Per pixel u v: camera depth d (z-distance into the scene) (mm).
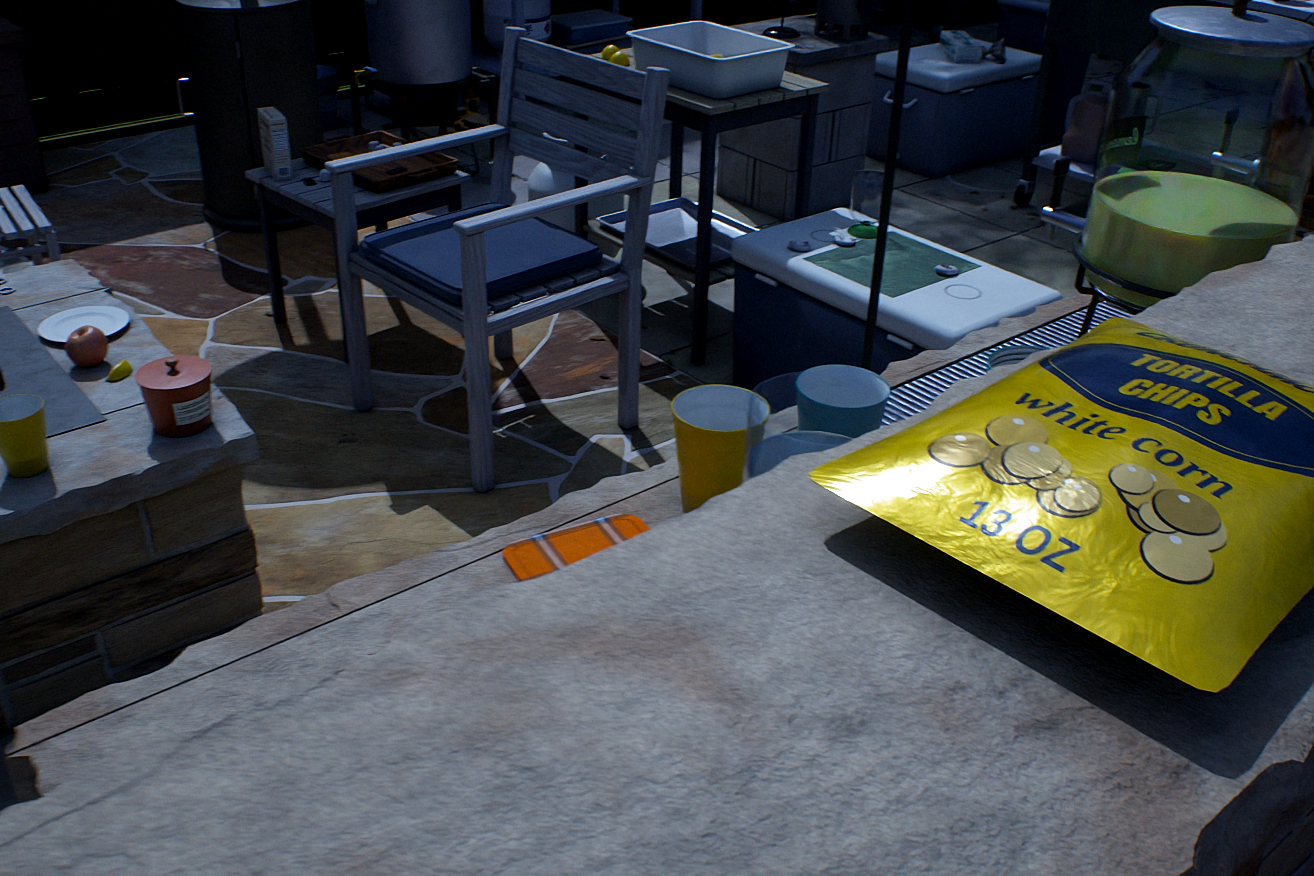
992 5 7732
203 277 4009
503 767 527
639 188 2938
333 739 538
